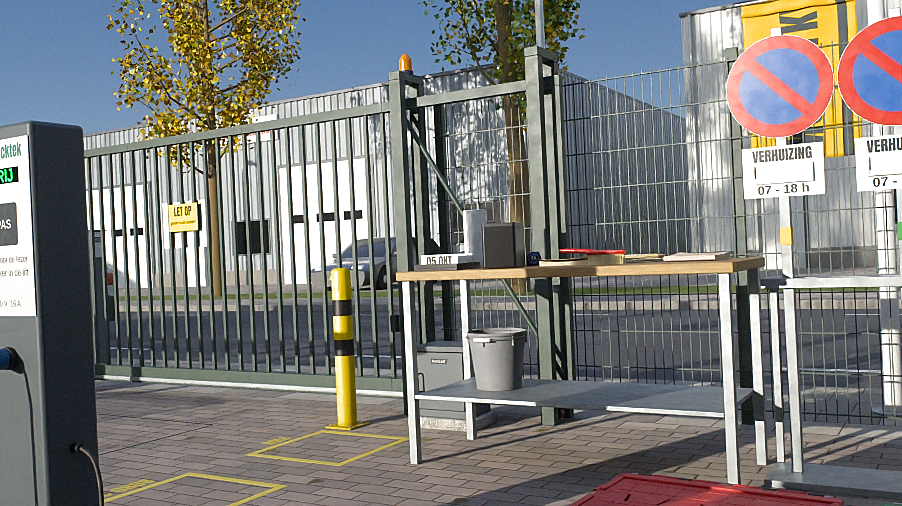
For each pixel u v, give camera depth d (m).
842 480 3.211
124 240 6.515
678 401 3.409
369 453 4.122
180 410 5.575
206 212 6.049
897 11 3.090
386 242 5.248
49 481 2.156
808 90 3.255
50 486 2.157
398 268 5.058
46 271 2.169
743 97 3.379
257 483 3.664
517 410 5.045
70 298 2.224
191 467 4.009
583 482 3.452
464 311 4.316
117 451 4.428
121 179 6.514
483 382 3.874
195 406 5.704
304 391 5.572
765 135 3.343
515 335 3.844
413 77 5.150
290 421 5.027
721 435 4.165
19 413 2.200
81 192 2.264
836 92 4.621
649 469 3.603
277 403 5.674
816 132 4.681
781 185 3.322
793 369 3.334
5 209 2.205
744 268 3.263
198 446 4.459
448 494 3.370
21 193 2.167
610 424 4.535
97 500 2.270
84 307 2.259
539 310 4.588
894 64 3.101
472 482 3.528
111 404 5.946
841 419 4.399
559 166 4.625
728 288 3.130
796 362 3.327
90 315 2.274
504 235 3.685
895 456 3.631
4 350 2.187
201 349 6.117
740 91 3.384
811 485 3.187
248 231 5.844
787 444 3.925
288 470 3.868
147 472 3.951
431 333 5.215
